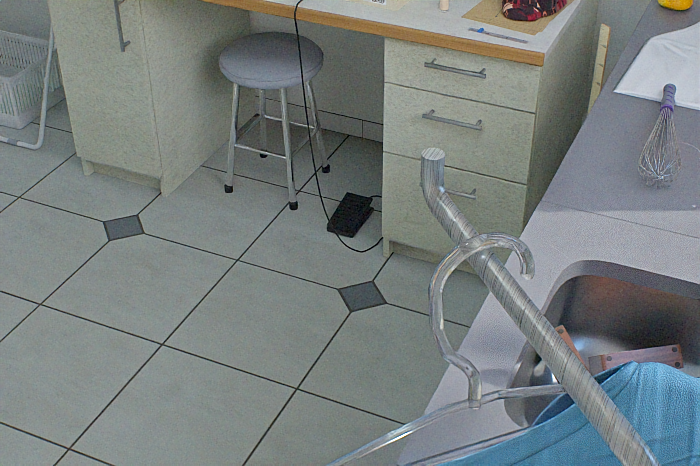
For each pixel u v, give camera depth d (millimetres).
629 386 471
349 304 2862
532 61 2427
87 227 3164
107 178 3386
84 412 2537
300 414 2527
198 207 3248
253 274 2972
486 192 2731
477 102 2594
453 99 2618
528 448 470
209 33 3289
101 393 2589
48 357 2697
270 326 2790
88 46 3051
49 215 3217
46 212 3231
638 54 2138
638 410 479
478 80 2557
